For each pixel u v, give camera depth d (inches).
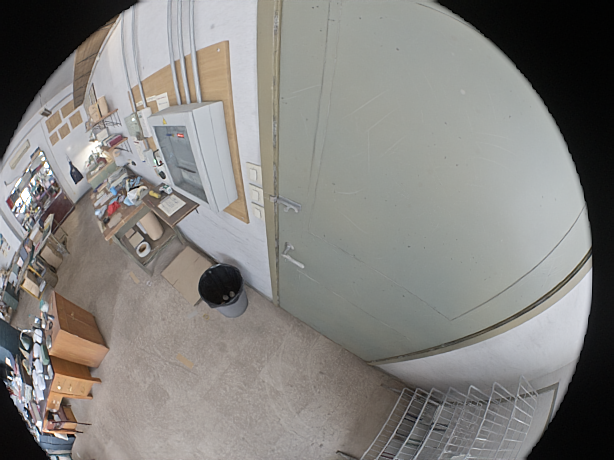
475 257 13.09
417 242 17.62
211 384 54.11
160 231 73.61
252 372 57.56
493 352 16.66
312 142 16.72
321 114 13.57
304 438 45.58
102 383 44.66
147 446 35.16
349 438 44.87
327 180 19.50
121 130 40.45
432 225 14.99
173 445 38.66
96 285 68.95
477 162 7.77
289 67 10.60
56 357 25.96
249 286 73.05
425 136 9.69
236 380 55.71
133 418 40.67
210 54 10.44
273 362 59.73
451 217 12.88
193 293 68.04
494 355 16.69
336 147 15.71
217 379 55.28
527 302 8.80
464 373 25.99
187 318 65.84
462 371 26.11
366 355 54.11
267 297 68.78
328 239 26.93
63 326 30.66
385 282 25.67
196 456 37.94
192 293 68.01
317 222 25.70
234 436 44.76
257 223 35.24
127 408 42.33
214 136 19.35
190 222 61.92
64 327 30.99
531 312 8.12
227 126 19.57
